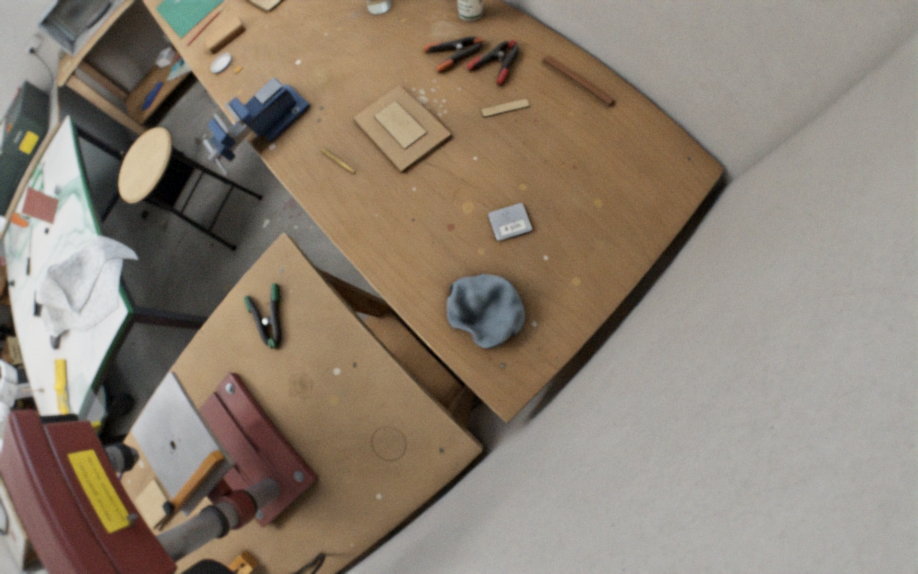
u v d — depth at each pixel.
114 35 1.264
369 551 0.597
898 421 0.068
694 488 0.158
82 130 1.021
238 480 0.560
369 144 0.624
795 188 0.304
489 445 0.651
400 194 0.605
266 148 0.636
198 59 0.705
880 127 0.174
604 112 0.618
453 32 0.663
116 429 1.433
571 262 0.574
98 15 0.908
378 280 0.582
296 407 0.602
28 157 0.907
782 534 0.088
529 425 0.552
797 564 0.070
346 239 0.596
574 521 0.228
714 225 0.517
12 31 0.548
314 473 0.577
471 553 0.303
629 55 0.584
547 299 0.567
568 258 0.576
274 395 0.607
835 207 0.204
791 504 0.095
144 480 0.581
